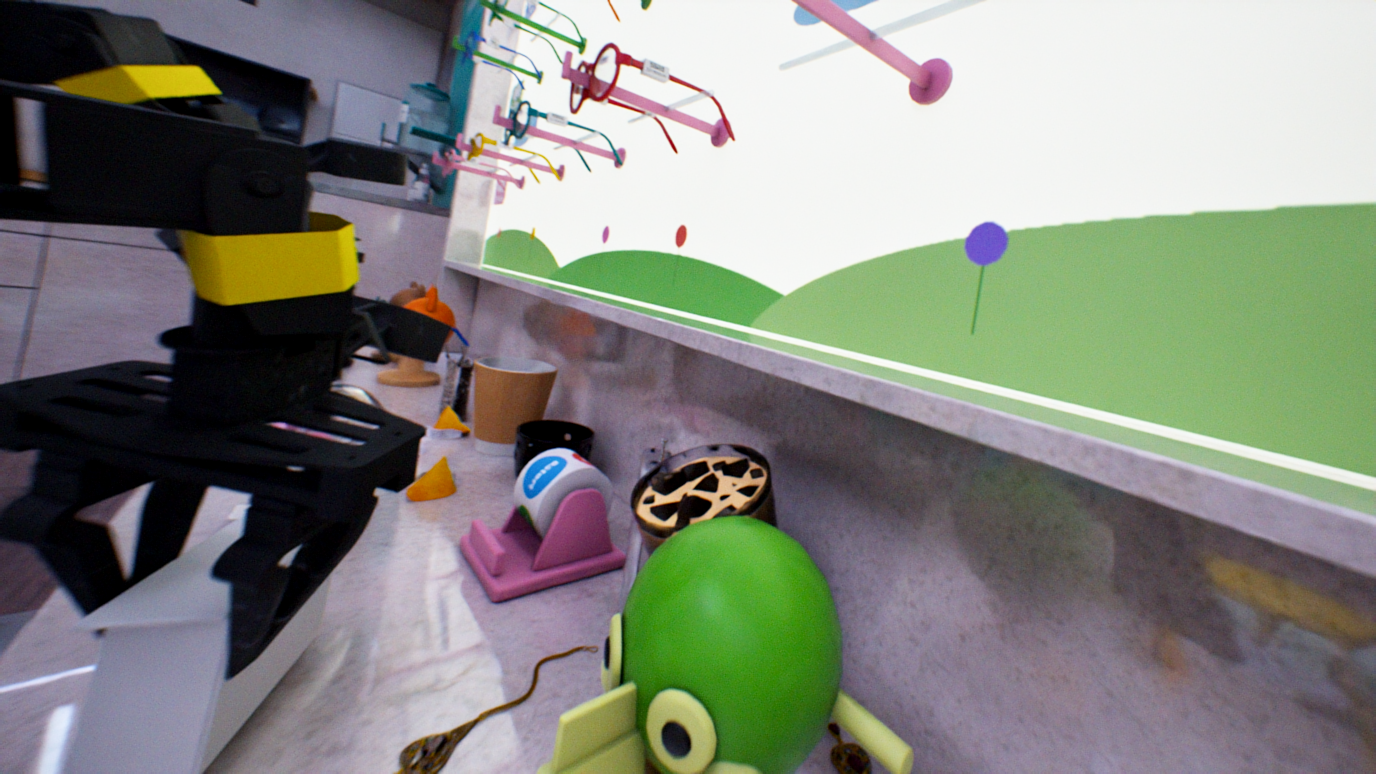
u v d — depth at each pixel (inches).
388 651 12.62
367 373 37.01
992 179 11.78
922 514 12.05
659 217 23.58
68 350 70.93
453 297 48.77
